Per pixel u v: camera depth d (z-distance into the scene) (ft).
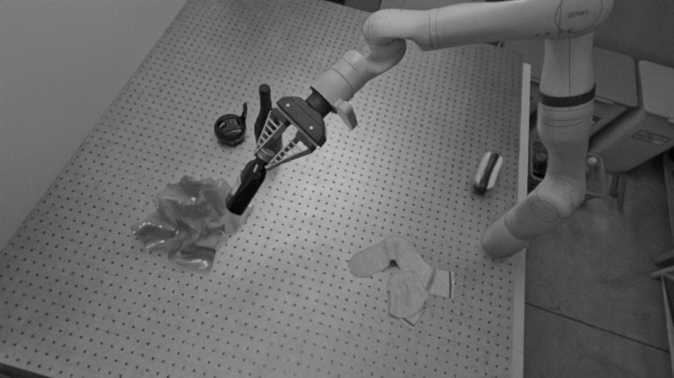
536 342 5.814
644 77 6.297
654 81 6.275
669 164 7.241
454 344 3.191
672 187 6.992
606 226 6.904
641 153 6.770
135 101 4.011
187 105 4.080
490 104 4.507
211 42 4.517
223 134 3.738
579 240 6.713
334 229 3.563
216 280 3.237
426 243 3.592
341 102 2.286
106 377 2.833
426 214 3.736
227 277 3.258
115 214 3.418
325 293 3.278
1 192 3.019
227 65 4.375
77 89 3.471
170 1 4.466
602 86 6.100
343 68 2.347
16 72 2.863
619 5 6.021
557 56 2.265
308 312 3.191
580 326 5.999
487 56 4.891
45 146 3.302
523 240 3.180
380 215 3.680
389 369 3.050
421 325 3.235
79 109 3.559
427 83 4.564
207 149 3.828
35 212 3.355
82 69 3.463
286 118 2.423
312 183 3.768
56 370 2.823
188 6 4.760
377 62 2.485
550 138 2.449
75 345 2.910
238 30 4.656
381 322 3.213
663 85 6.251
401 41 2.406
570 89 2.257
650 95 6.111
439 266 3.498
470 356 3.159
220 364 2.981
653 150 6.634
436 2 6.078
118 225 3.374
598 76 6.201
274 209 3.596
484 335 3.250
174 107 4.026
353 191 3.773
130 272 3.197
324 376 2.979
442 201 3.823
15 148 3.029
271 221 3.537
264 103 3.094
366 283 3.355
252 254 3.373
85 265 3.188
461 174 3.999
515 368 3.162
